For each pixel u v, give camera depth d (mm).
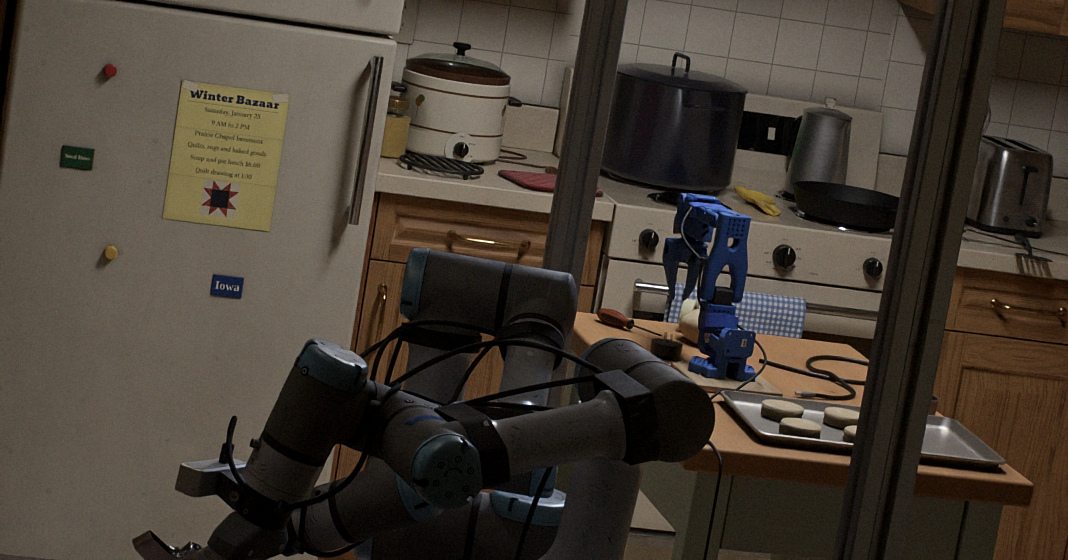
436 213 6119
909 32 6912
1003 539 6547
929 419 4632
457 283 2984
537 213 6165
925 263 2161
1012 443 6503
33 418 5908
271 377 5994
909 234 2147
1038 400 6495
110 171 5838
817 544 4349
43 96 5780
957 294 6401
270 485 2590
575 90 3304
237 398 5988
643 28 6774
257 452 2600
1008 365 6461
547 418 2558
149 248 5886
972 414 6469
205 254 5913
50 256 5848
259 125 5880
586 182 3303
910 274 2151
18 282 5845
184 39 5814
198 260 5912
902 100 6943
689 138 6411
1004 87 6990
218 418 5988
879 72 6916
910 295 2155
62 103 5790
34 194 5816
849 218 6327
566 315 2985
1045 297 6454
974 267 6364
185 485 2606
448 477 2500
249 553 2598
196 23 5813
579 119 3286
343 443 2607
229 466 2610
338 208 5950
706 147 6432
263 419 6009
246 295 5948
